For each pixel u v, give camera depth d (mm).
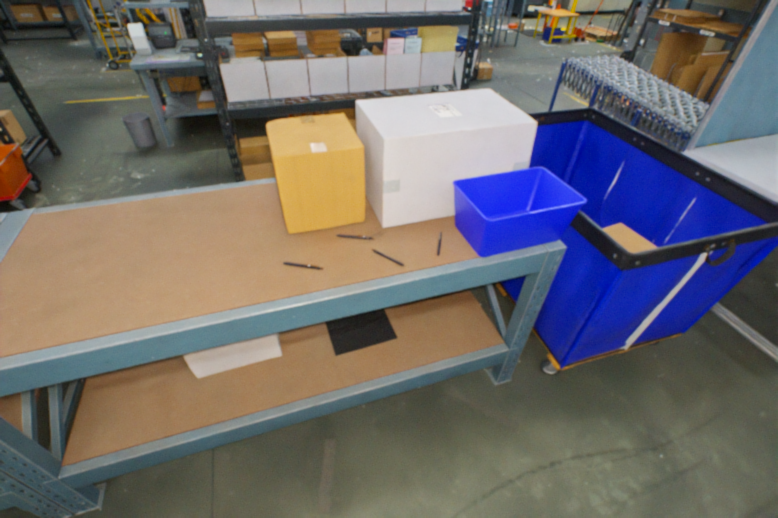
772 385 1980
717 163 1952
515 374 1985
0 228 1360
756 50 1786
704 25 3884
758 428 1804
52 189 3180
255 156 3094
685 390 1944
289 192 1265
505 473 1624
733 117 2047
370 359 1680
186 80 4296
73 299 1120
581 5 10291
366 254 1309
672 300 1687
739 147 2109
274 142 1243
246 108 2712
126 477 1571
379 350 1717
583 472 1635
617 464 1664
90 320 1064
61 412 1424
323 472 1606
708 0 4256
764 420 1835
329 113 3444
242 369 1625
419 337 1777
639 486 1600
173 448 1396
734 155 2030
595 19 10082
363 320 1843
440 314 1886
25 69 5555
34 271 1202
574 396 1901
